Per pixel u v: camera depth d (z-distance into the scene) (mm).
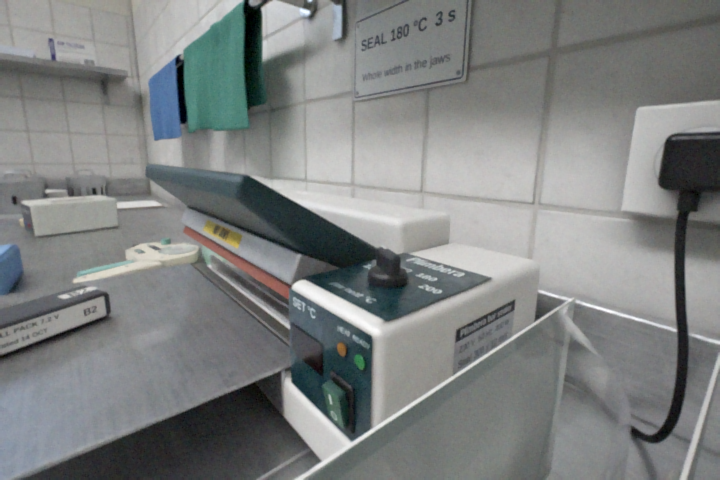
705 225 274
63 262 723
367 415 191
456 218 447
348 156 600
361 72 545
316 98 654
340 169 621
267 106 805
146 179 2006
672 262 290
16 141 1642
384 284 232
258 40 674
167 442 273
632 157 279
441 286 237
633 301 314
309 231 265
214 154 1117
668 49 277
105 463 254
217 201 283
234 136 975
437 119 452
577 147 334
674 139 241
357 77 553
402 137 501
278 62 744
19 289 577
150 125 1817
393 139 515
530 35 354
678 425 282
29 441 197
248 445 271
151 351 288
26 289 577
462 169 432
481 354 252
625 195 285
